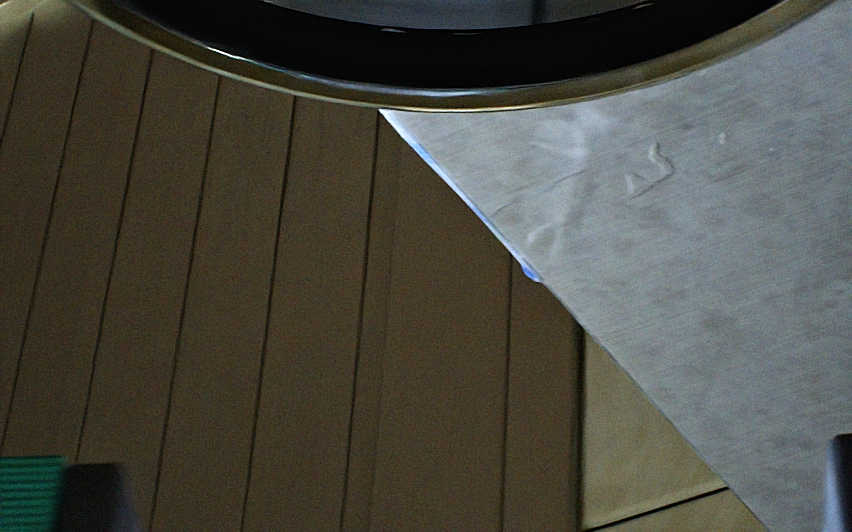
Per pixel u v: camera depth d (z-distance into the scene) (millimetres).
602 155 355
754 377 396
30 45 1245
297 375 948
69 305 1073
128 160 1116
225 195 1054
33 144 1180
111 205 1101
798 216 364
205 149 1083
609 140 353
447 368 880
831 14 330
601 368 829
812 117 346
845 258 371
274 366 960
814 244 368
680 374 396
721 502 760
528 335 855
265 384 956
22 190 1159
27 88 1218
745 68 339
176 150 1100
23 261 1116
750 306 381
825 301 379
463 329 889
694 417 405
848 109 345
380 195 989
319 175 1022
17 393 1055
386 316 920
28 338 1076
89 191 1122
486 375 866
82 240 1100
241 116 1085
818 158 353
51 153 1161
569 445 810
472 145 355
